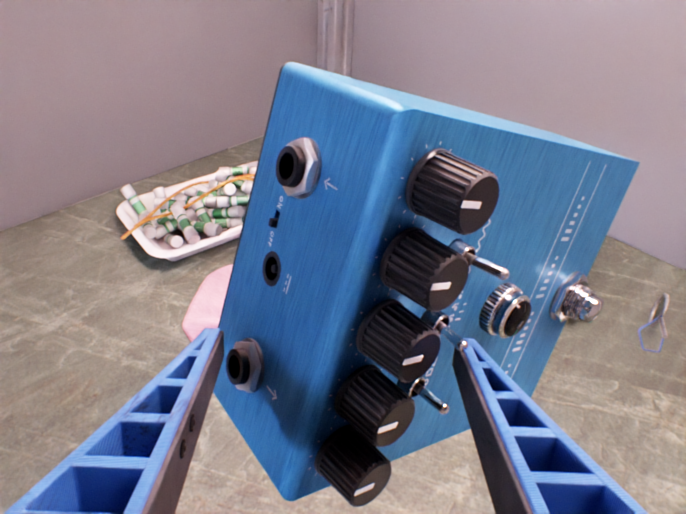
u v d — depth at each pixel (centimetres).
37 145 68.5
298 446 14.1
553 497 10.5
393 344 12.5
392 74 88.8
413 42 83.6
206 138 85.3
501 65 75.1
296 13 86.6
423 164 11.9
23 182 69.3
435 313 14.8
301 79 14.2
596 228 19.7
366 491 13.9
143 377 53.0
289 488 14.5
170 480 10.6
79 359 54.4
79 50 66.9
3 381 52.0
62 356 54.6
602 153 17.5
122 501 10.5
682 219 66.7
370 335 13.0
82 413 49.6
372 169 12.0
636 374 55.5
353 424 13.5
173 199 68.9
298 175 13.4
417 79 85.8
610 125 68.2
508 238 16.0
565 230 18.2
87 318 58.7
